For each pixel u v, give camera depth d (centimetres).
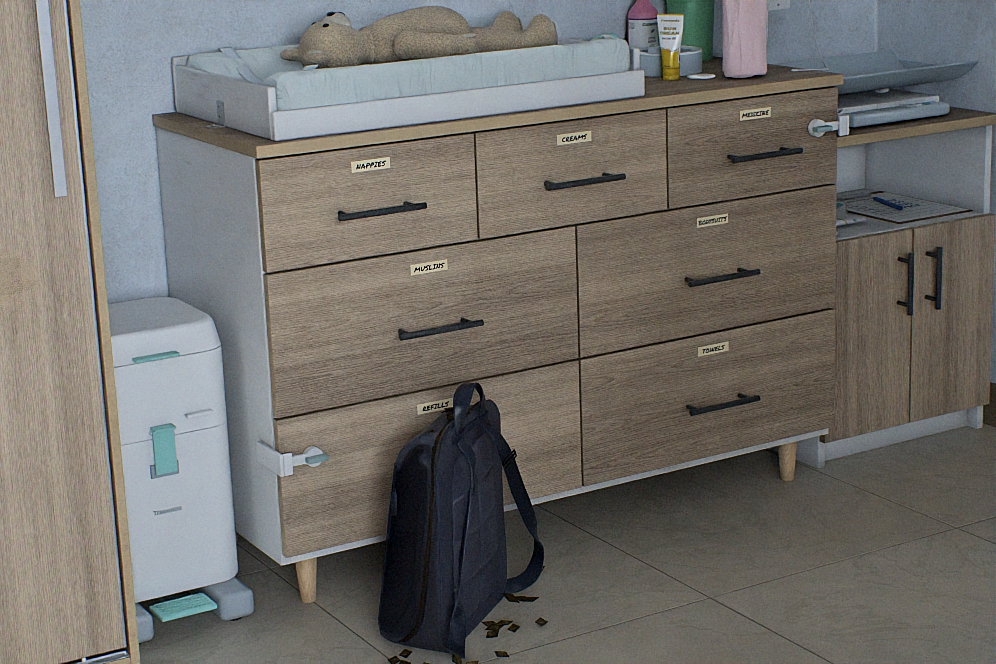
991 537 365.4
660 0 411.2
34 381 286.6
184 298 358.1
